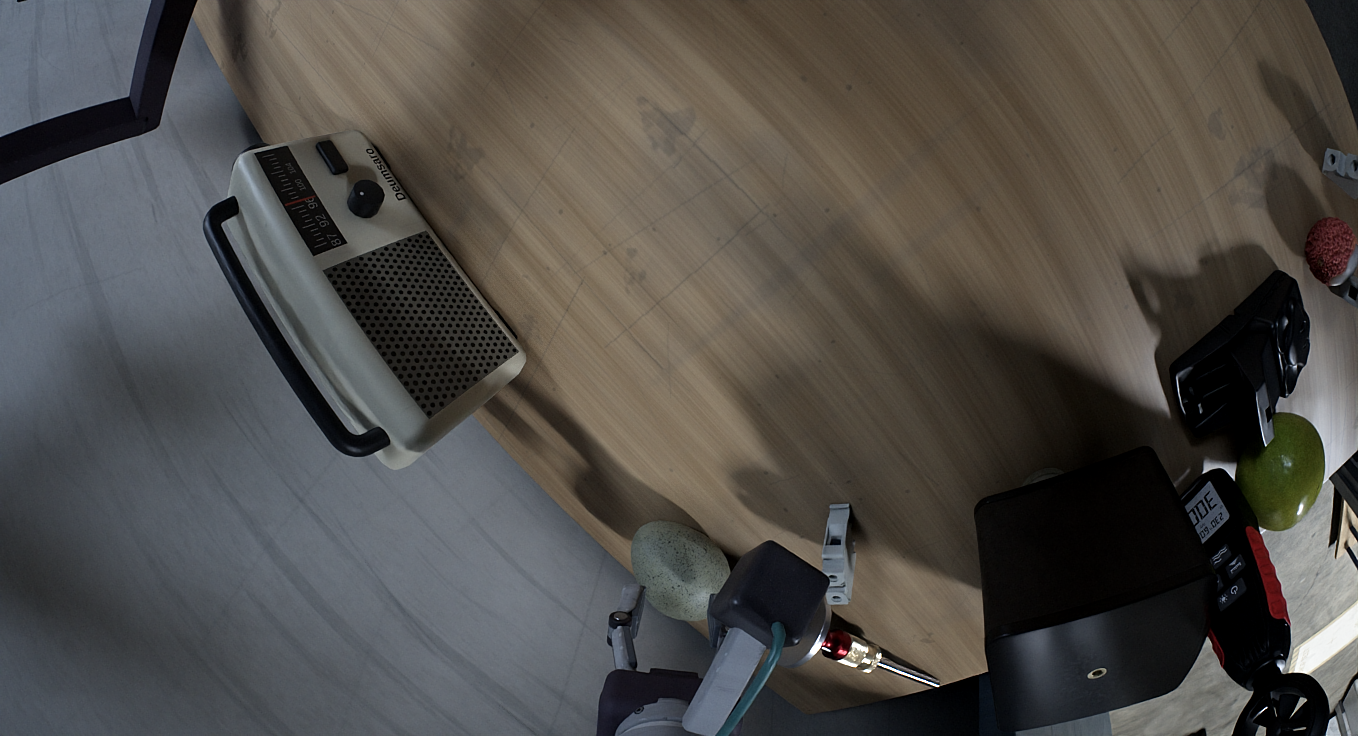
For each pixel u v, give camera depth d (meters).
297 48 0.284
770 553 0.129
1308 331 0.102
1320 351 0.112
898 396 0.238
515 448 0.365
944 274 0.205
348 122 0.294
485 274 0.303
